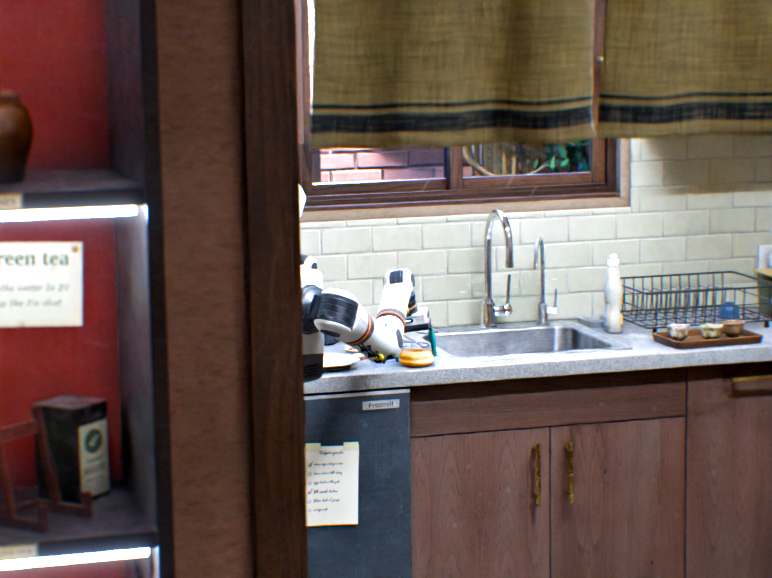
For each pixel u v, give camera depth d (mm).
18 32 2527
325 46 2696
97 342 2614
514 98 2785
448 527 5308
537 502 5322
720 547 5537
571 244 5900
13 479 2611
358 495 5183
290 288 2679
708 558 5532
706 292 5656
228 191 2649
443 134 2746
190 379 2674
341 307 4575
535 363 5262
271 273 2668
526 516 5365
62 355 2604
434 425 5254
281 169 2651
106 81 2566
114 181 2398
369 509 5197
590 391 5360
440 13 2707
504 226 5581
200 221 2645
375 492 5194
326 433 5134
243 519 2723
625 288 5968
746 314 5971
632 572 5476
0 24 2520
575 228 5896
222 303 2670
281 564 2734
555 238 5883
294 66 2647
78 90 2558
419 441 5249
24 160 2393
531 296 5892
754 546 5566
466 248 5815
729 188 6012
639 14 2787
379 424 5169
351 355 5303
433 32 2708
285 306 2681
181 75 2609
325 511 5161
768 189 6046
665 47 2809
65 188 2321
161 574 2401
